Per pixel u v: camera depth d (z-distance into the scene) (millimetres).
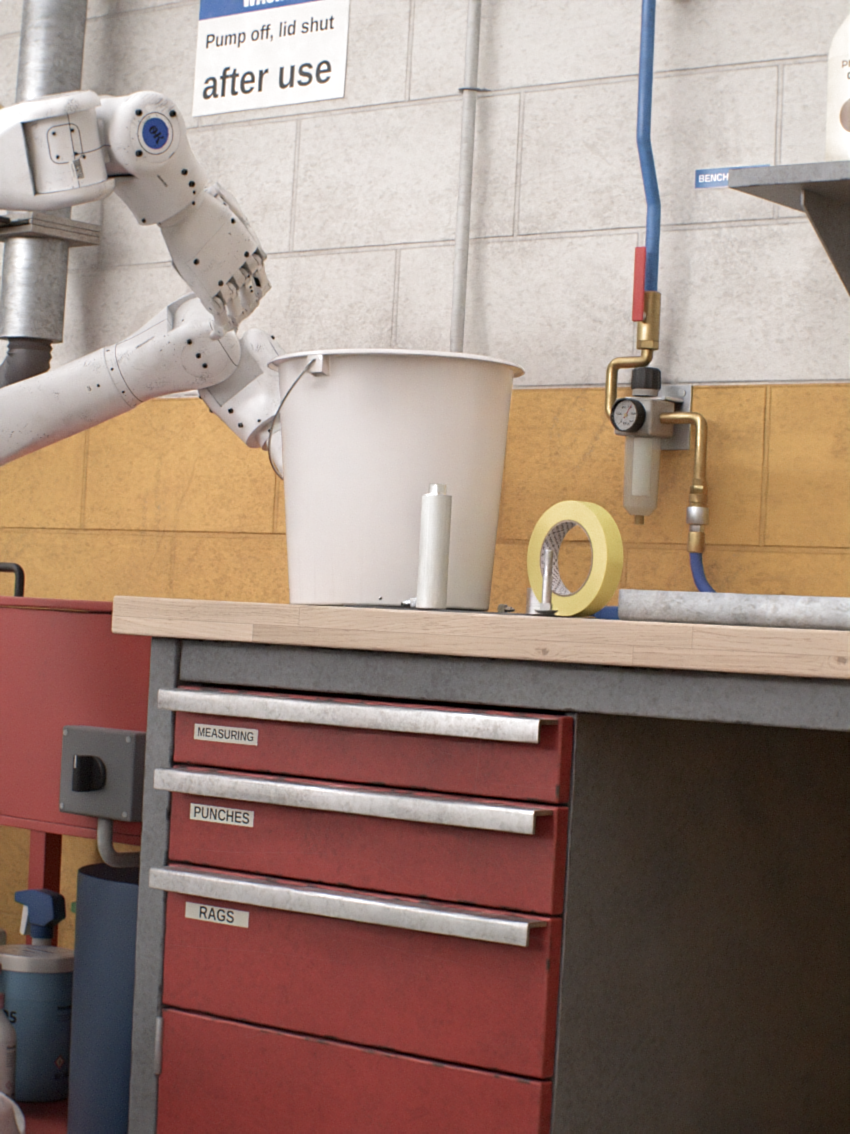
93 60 3784
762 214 3002
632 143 3131
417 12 3371
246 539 3517
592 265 3160
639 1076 2377
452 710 2344
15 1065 3170
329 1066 2416
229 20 3596
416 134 3359
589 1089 2312
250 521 3514
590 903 2304
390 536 2565
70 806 2794
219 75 3602
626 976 2354
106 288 3732
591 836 2302
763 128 3007
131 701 2790
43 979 3258
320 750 2446
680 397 3060
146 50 3709
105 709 2816
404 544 2567
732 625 2229
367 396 2563
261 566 3495
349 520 2573
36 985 3255
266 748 2492
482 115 3288
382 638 2364
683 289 3070
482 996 2302
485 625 2287
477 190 3286
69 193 2159
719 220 3041
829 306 2936
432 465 2571
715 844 2470
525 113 3242
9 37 3916
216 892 2484
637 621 2183
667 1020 2412
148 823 2593
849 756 2676
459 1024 2317
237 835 2511
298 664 2477
